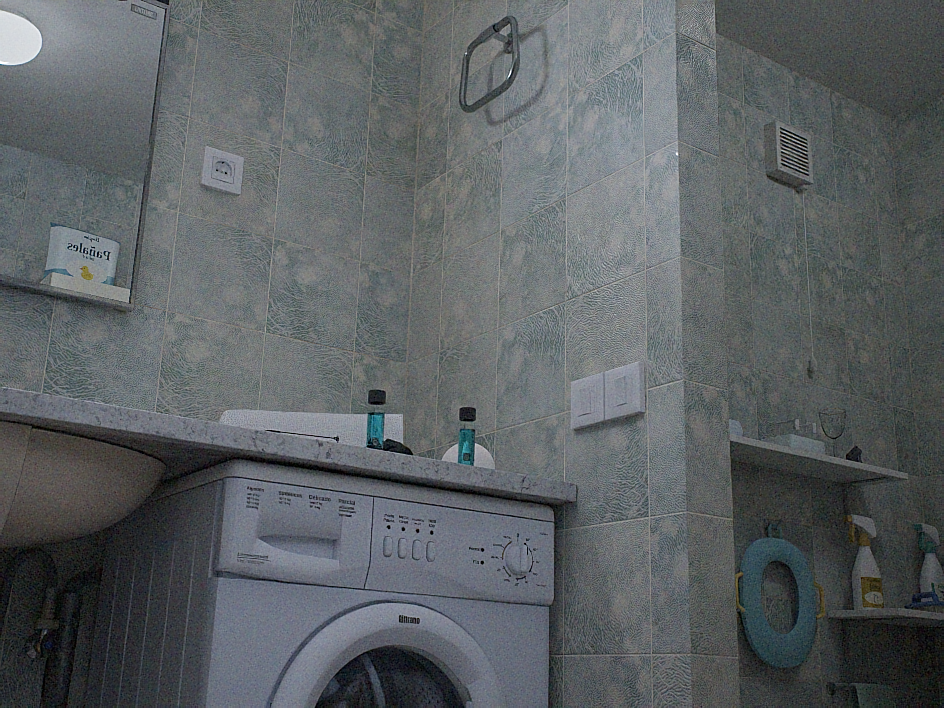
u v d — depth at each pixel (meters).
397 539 1.722
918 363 3.546
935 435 3.450
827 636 3.057
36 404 1.426
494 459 2.126
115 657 1.824
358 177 2.496
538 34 2.286
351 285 2.422
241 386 2.221
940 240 3.569
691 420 1.746
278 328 2.297
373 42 2.606
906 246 3.667
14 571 1.863
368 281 2.450
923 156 3.682
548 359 2.048
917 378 3.539
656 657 1.689
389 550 1.703
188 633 1.600
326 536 1.653
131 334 2.115
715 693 1.647
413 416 2.396
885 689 3.035
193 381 2.165
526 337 2.117
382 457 1.702
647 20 2.005
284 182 2.383
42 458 1.494
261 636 1.577
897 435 3.446
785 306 3.272
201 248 2.237
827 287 3.409
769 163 3.353
